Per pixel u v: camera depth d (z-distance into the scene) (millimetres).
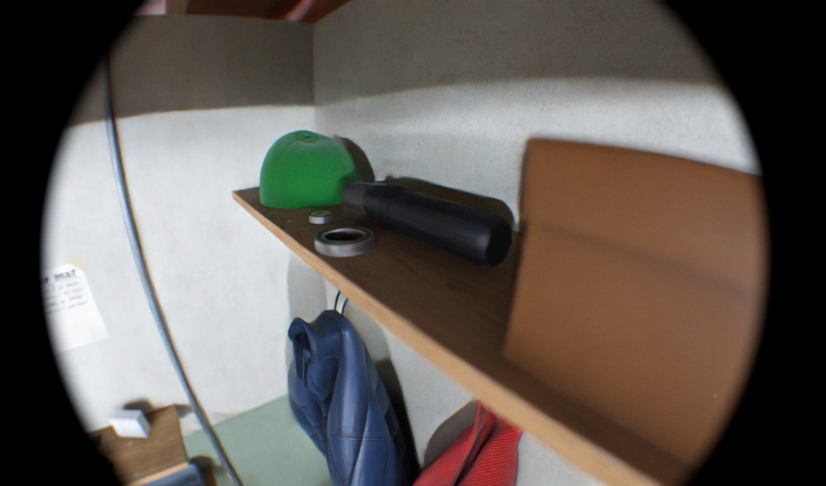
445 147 452
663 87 221
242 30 571
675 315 95
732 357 79
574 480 390
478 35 355
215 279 721
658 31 206
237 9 959
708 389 87
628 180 97
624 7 221
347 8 547
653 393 105
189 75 539
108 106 443
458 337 188
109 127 457
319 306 956
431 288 245
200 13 925
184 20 487
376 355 791
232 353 807
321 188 471
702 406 89
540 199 127
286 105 701
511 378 155
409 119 495
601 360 123
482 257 262
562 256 129
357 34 544
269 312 849
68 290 488
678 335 95
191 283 683
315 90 724
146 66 476
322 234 322
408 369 684
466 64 383
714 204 76
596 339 123
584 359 129
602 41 249
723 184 72
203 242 677
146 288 596
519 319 155
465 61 383
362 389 558
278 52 641
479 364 166
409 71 467
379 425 566
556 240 129
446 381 584
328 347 552
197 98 568
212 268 709
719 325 83
